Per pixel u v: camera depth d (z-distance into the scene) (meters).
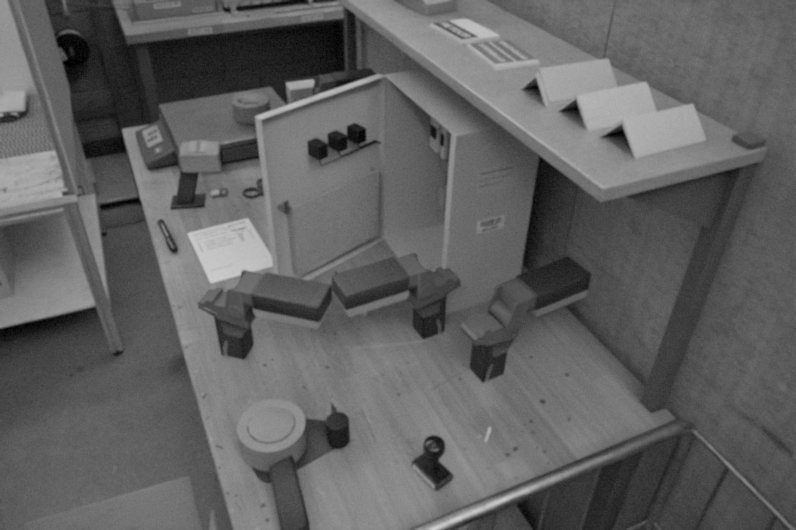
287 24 2.964
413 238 1.574
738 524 1.104
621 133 0.887
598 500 1.319
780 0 0.821
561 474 0.943
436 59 1.097
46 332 2.605
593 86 0.972
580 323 1.347
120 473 2.097
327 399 1.177
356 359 1.257
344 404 1.168
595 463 0.961
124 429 2.235
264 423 1.062
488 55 1.092
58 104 2.137
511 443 1.107
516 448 1.099
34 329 2.618
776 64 0.847
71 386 2.384
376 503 1.013
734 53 0.900
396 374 1.228
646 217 1.133
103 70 3.473
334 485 1.037
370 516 0.995
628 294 1.225
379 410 1.159
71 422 2.254
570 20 1.191
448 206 1.210
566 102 0.917
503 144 1.172
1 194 2.080
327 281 1.444
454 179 1.170
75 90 3.470
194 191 1.659
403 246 1.547
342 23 3.776
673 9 0.976
